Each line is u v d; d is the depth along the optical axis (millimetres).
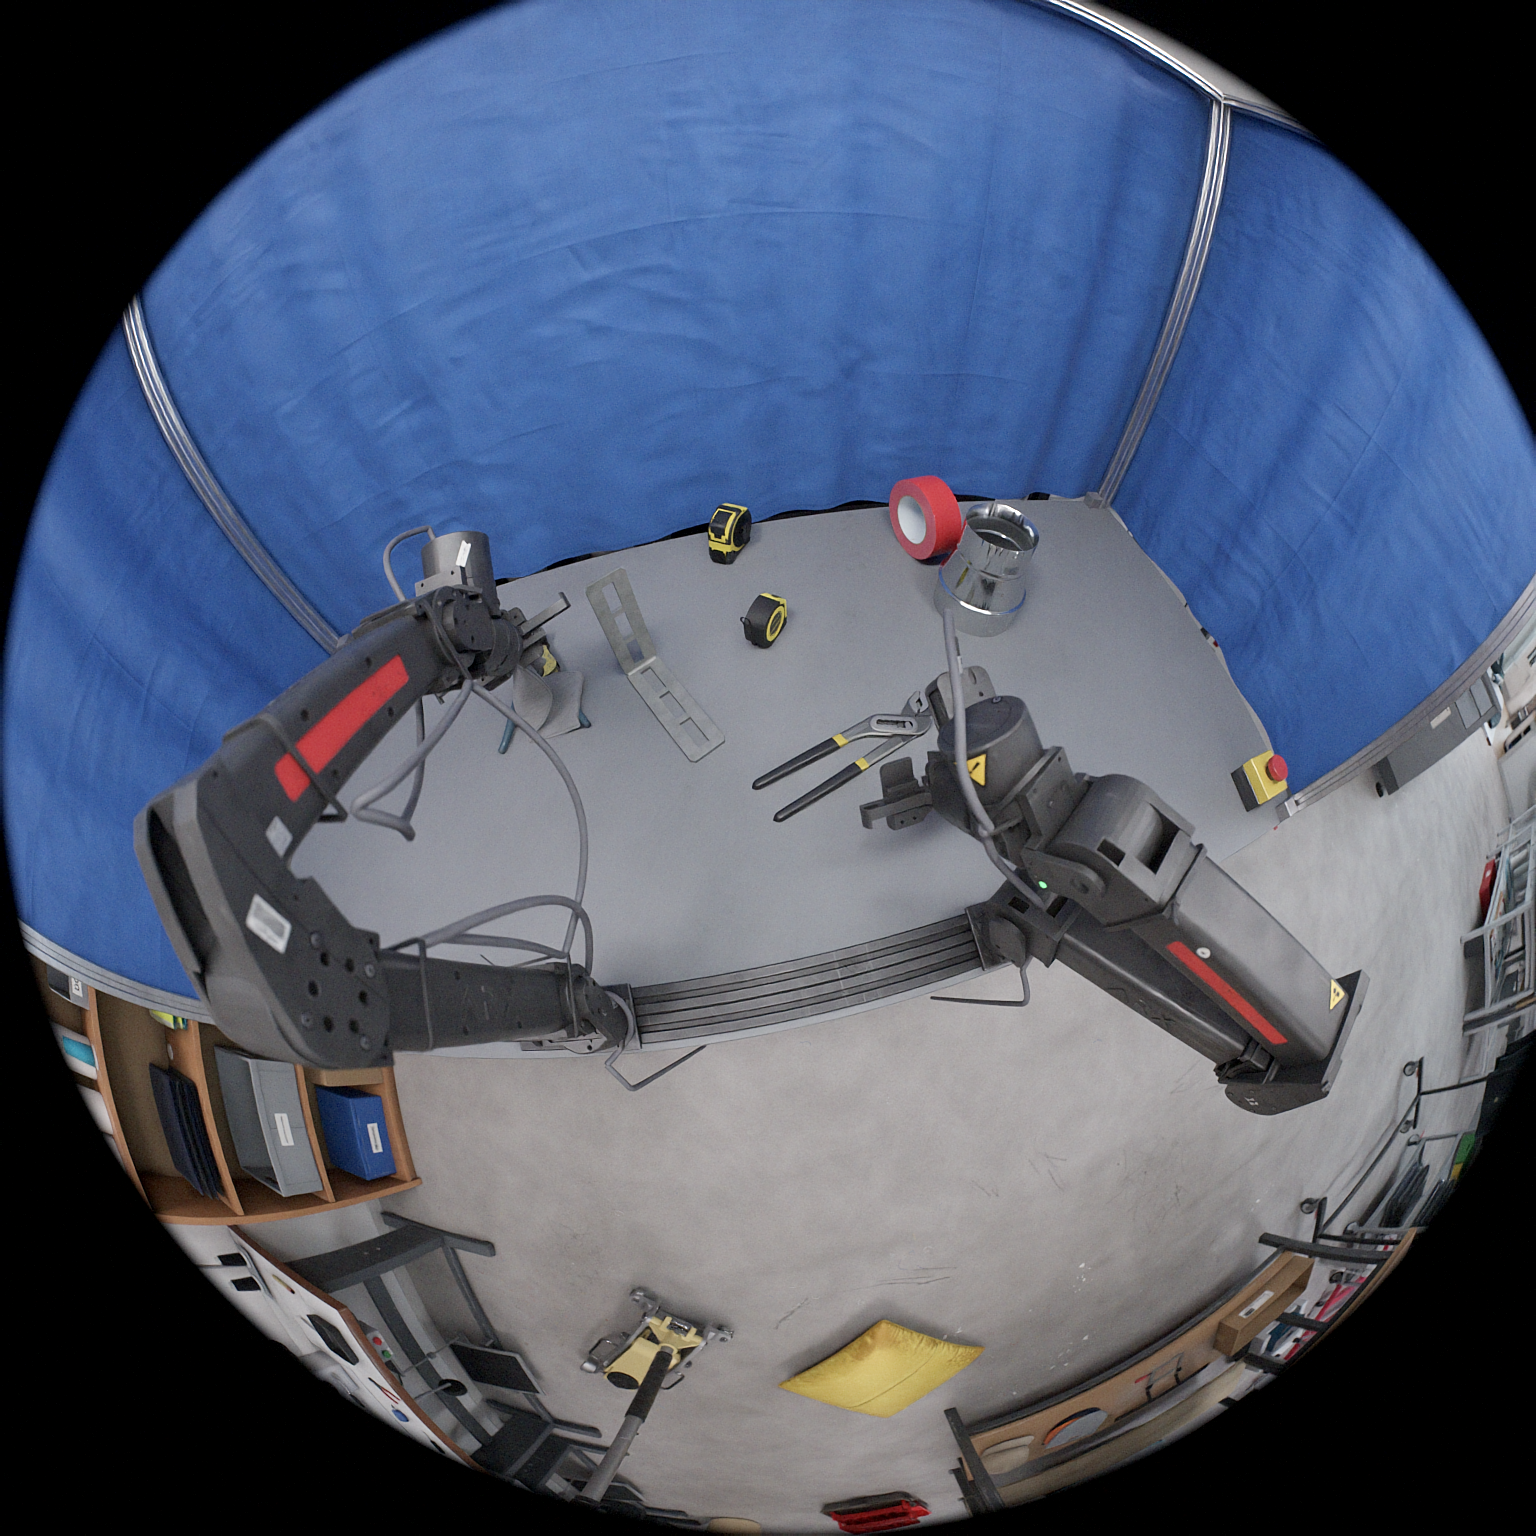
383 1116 844
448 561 308
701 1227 858
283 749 121
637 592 729
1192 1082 952
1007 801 276
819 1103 1045
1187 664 667
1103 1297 594
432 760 598
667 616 704
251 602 467
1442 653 217
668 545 780
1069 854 250
